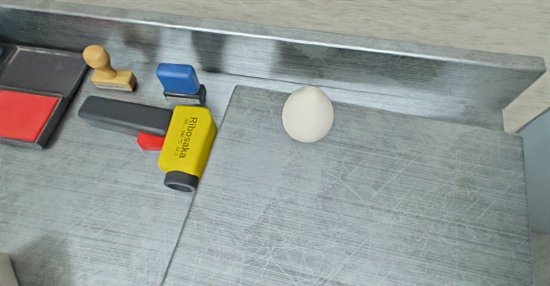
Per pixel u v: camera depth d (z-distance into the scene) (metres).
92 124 0.408
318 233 0.274
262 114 0.326
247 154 0.307
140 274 0.345
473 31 0.357
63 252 0.356
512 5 0.322
